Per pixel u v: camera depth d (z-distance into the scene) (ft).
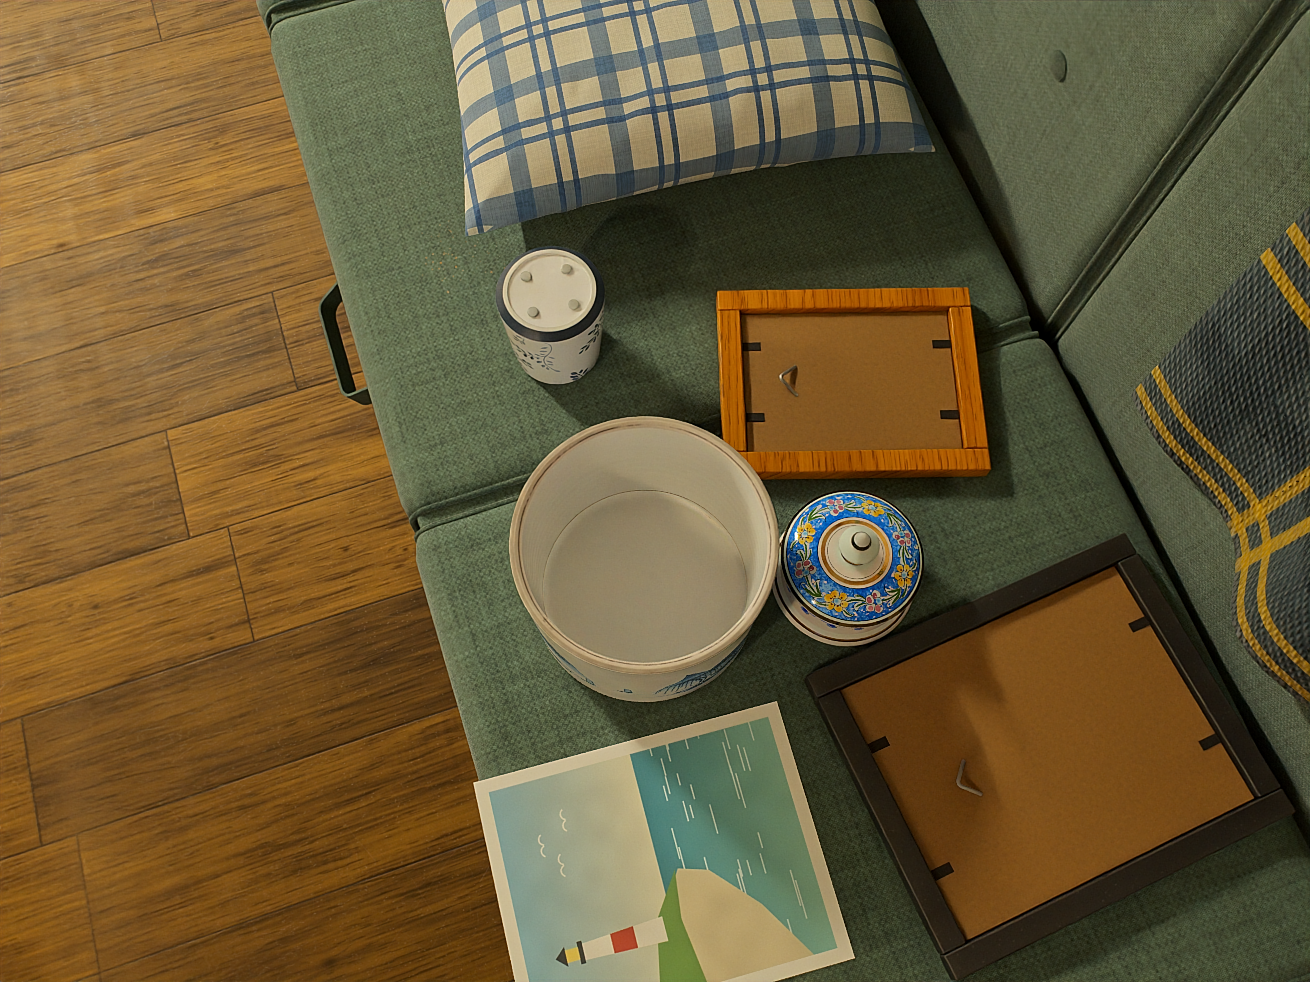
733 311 3.475
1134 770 3.038
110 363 5.063
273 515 4.824
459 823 4.404
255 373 5.047
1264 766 3.021
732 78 3.369
